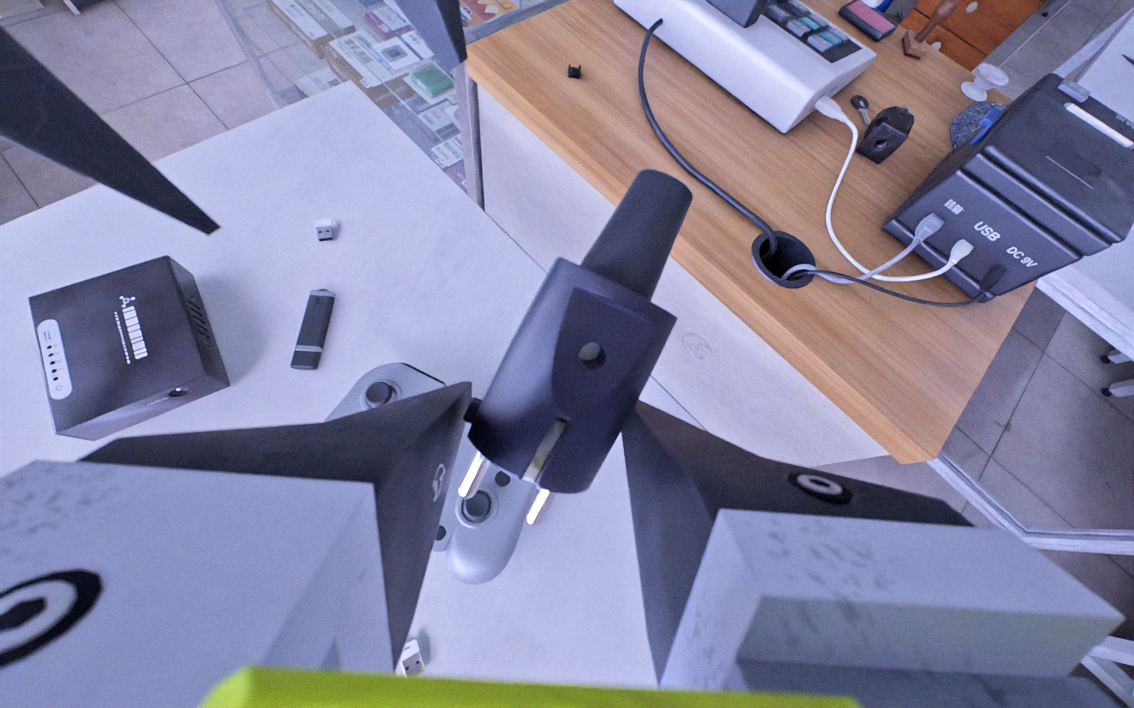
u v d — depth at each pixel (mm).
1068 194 307
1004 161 317
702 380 516
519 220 607
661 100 443
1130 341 702
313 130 406
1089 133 341
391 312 346
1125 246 724
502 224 658
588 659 274
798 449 461
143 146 1399
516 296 368
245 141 391
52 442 279
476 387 332
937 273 355
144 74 1513
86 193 350
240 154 385
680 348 508
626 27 483
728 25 425
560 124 410
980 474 1359
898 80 517
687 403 580
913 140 476
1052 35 2559
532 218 576
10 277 316
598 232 483
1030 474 1384
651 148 414
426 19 79
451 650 265
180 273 311
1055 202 312
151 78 1510
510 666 267
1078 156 325
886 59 532
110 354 275
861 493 58
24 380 291
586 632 279
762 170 424
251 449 53
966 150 378
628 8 481
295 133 402
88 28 1558
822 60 428
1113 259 707
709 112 446
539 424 80
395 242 372
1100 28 2682
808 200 416
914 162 461
